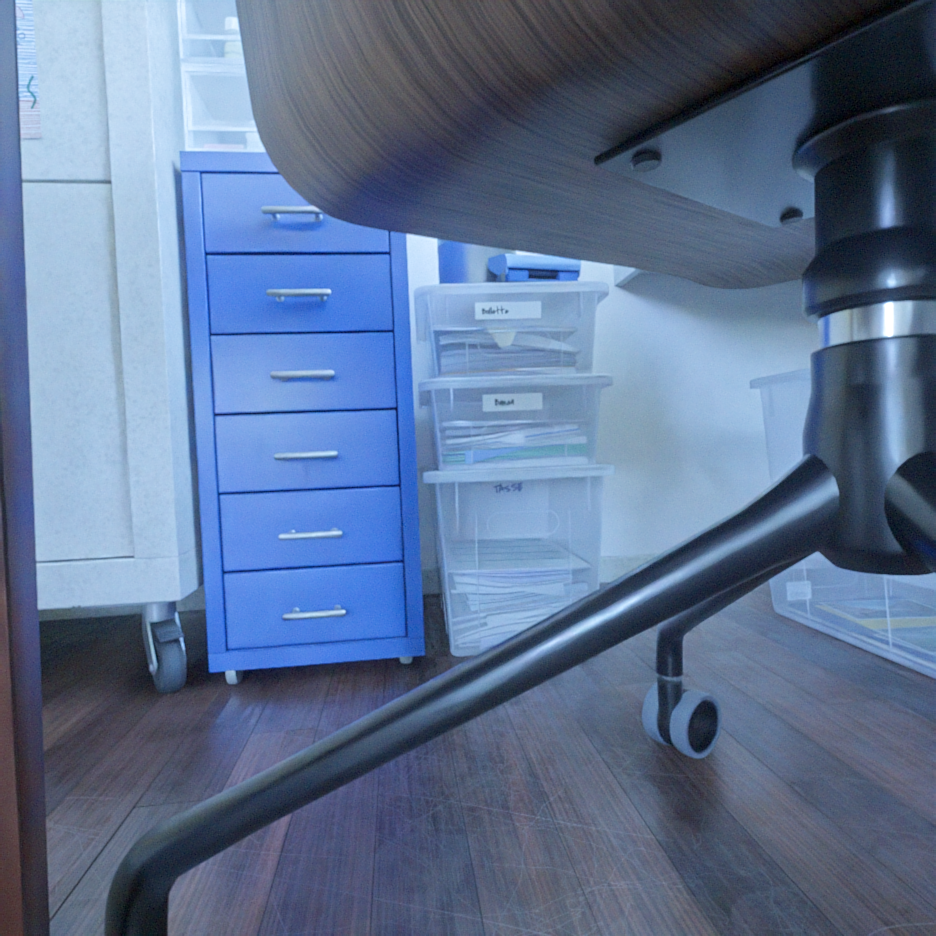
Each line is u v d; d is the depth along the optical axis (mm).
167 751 608
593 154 241
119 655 917
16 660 194
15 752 191
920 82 193
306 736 628
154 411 699
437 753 582
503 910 381
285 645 780
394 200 287
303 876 419
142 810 506
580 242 378
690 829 453
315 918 381
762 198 291
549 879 407
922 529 196
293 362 765
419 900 392
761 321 1304
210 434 754
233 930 374
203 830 248
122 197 688
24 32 676
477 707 239
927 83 194
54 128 684
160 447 701
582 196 290
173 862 248
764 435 1313
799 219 322
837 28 170
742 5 157
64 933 377
